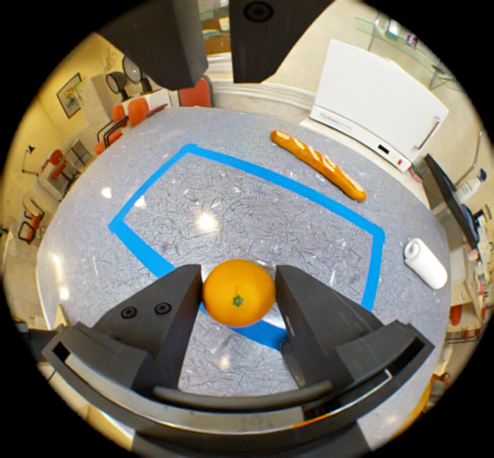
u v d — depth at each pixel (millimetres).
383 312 139
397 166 319
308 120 410
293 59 388
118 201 211
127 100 931
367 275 165
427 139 155
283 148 279
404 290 150
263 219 200
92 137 1424
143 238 181
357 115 292
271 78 546
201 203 209
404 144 246
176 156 262
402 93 130
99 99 788
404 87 109
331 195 226
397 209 226
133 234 183
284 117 747
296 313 58
